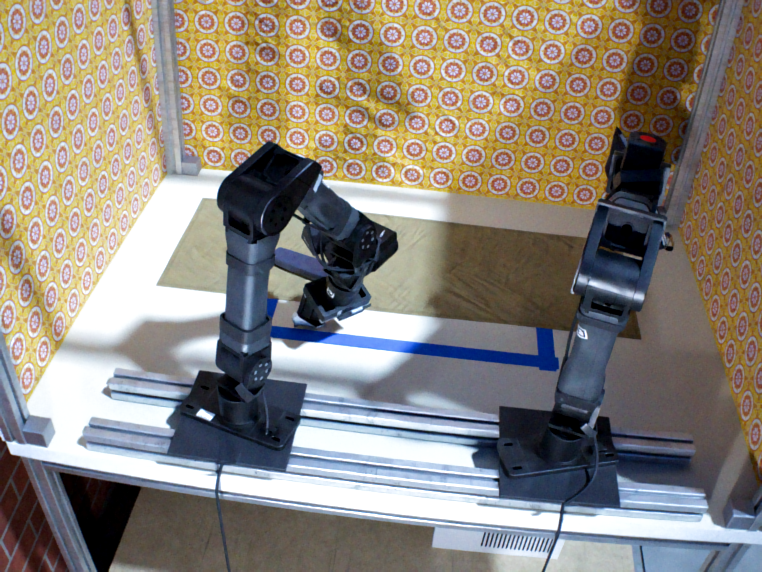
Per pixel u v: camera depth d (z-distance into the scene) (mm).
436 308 1552
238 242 1046
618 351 1480
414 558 1811
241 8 1660
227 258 1076
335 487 1201
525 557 1823
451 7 1610
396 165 1869
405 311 1540
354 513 1236
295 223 1759
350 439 1279
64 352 1397
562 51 1640
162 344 1430
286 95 1784
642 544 1214
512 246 1733
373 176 1895
